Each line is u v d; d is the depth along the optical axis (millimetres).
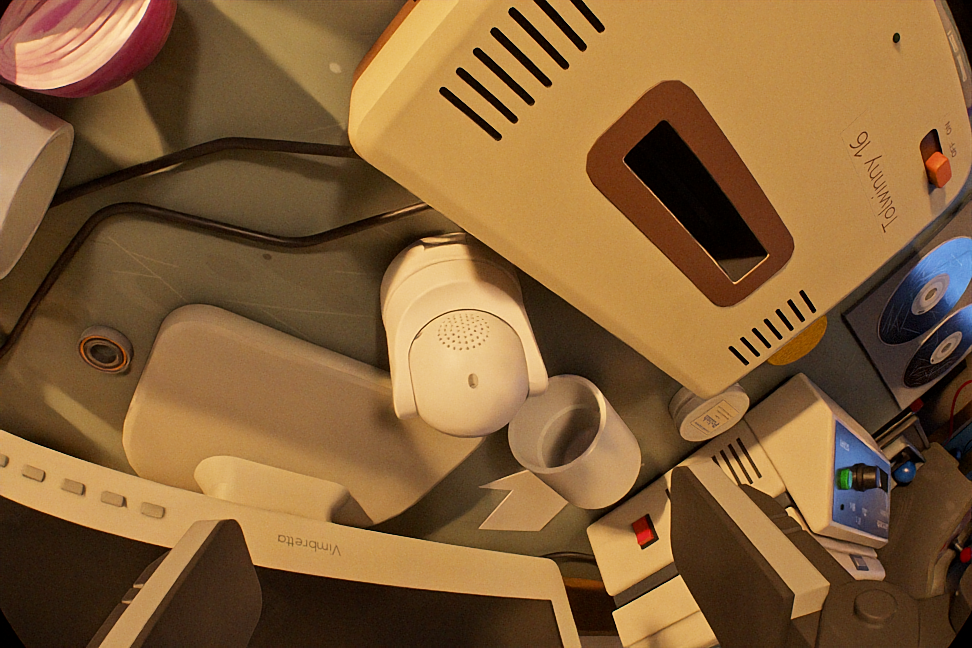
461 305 232
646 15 144
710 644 381
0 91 144
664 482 460
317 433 320
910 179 206
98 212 209
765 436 403
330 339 292
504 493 444
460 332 213
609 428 311
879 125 184
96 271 233
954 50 207
